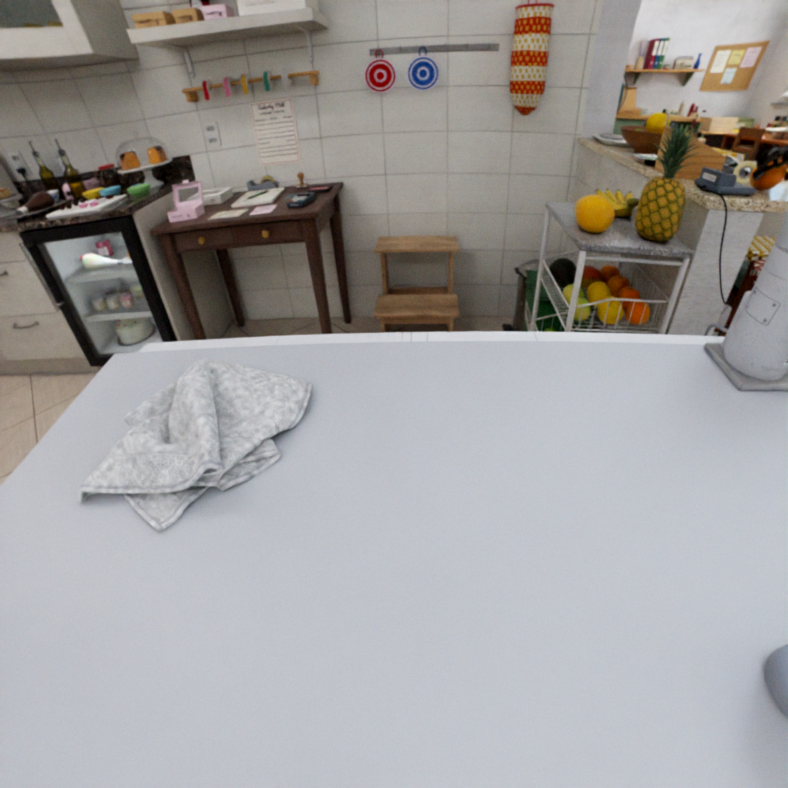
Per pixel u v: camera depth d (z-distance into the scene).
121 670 0.293
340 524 0.402
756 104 4.549
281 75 1.582
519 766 0.242
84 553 0.376
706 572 0.334
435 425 0.499
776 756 0.235
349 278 2.330
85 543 0.385
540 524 0.390
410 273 2.289
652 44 4.278
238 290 2.411
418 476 0.443
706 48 4.348
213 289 2.272
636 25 4.266
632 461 0.440
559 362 0.583
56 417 1.926
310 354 0.626
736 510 0.379
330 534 0.393
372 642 0.315
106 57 1.488
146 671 0.293
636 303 1.131
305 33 1.522
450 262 2.000
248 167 1.939
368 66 1.603
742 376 0.526
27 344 2.033
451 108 1.722
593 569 0.349
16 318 1.920
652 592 0.327
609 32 1.470
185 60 1.616
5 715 0.269
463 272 2.263
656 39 4.208
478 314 2.426
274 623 0.327
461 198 1.999
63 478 0.454
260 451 0.463
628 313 1.150
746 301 0.518
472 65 1.595
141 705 0.274
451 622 0.324
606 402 0.515
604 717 0.259
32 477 0.456
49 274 1.700
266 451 0.462
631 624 0.308
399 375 0.576
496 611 0.329
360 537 0.390
